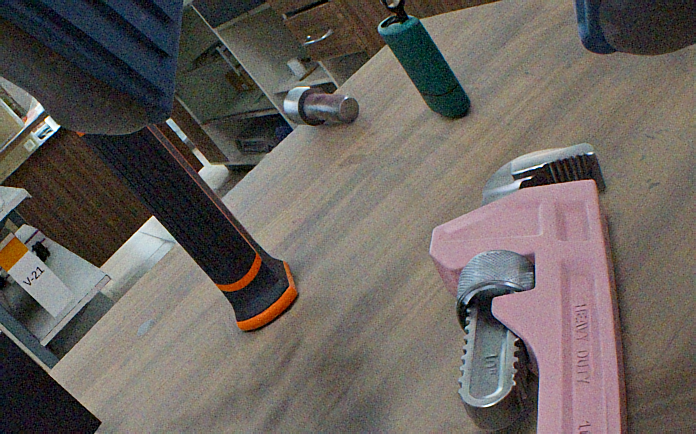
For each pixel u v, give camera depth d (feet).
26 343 6.334
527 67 1.098
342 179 1.313
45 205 11.447
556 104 0.950
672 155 0.690
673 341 0.547
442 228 0.787
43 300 6.494
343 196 1.256
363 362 0.873
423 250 0.949
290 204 1.404
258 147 10.414
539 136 0.927
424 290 0.885
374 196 1.169
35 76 0.207
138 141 0.970
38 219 11.483
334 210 1.241
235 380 1.070
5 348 1.088
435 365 0.774
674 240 0.615
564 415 0.518
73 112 0.228
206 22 7.634
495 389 0.597
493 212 0.754
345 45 5.833
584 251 0.615
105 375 1.455
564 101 0.939
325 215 1.252
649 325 0.579
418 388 0.769
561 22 1.124
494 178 0.815
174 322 1.393
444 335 0.797
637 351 0.573
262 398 0.983
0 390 1.068
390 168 1.201
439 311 0.834
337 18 5.554
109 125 0.236
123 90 0.219
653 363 0.551
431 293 0.870
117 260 13.210
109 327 1.647
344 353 0.918
